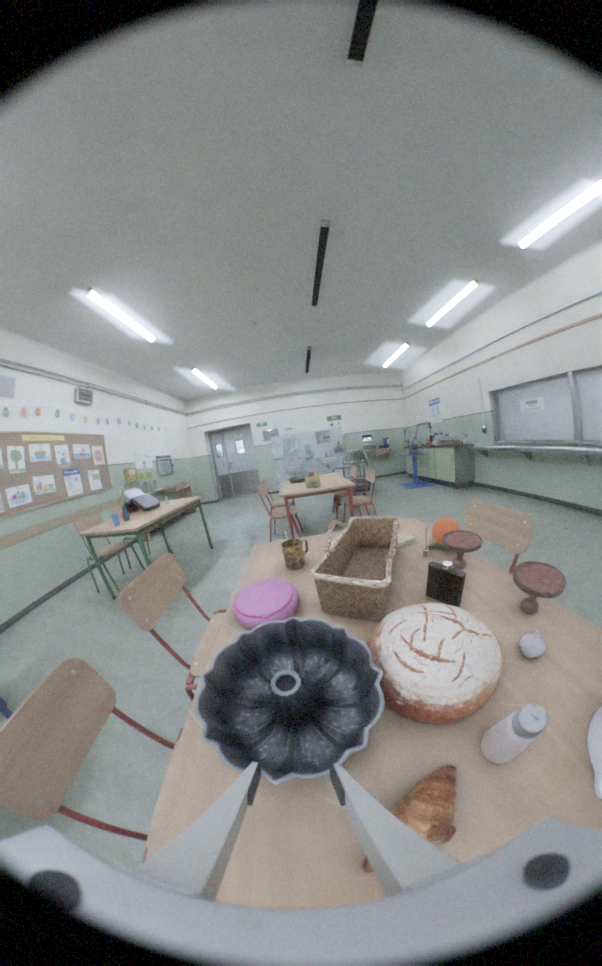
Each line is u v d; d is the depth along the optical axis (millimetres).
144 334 1808
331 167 442
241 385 4843
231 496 5865
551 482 1816
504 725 84
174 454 4369
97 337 1467
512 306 1614
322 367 4539
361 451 5220
